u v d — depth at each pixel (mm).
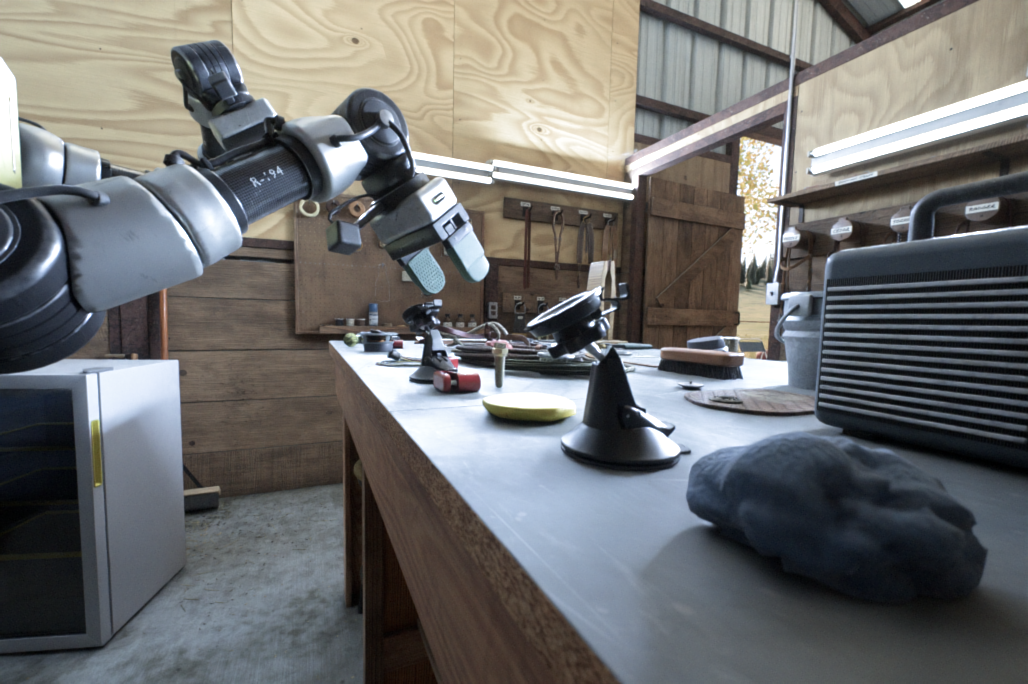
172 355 2306
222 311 2379
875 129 1882
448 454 291
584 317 272
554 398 422
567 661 132
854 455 165
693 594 146
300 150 376
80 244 270
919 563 140
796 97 2179
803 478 156
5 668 1260
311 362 2580
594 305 273
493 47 2867
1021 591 151
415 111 2702
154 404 1568
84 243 271
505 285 3041
